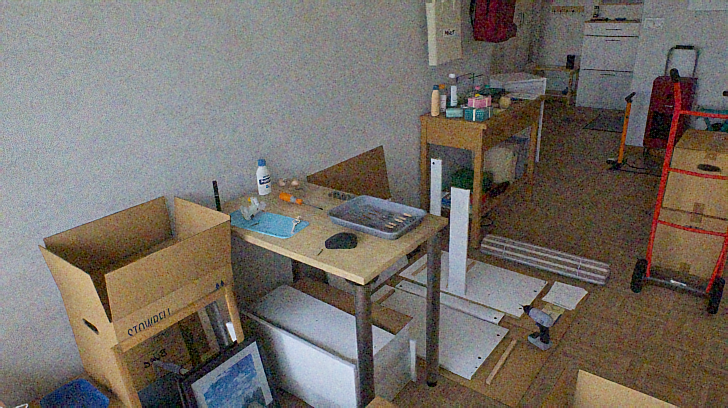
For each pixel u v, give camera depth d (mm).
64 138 1521
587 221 3381
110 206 1676
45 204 1518
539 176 4187
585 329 2345
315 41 2253
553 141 5073
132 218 1724
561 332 2323
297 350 1841
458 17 3002
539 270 2835
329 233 1711
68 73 1492
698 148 2553
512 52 6030
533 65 6636
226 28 1881
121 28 1584
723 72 4080
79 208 1599
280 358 1935
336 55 2378
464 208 2415
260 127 2108
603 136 5167
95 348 1553
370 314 1533
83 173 1586
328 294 2152
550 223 3375
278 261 2361
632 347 2219
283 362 1932
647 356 2163
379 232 1649
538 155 4490
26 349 1562
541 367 2118
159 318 1507
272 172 2214
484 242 2969
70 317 1602
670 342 2240
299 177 2354
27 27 1388
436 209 2915
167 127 1778
